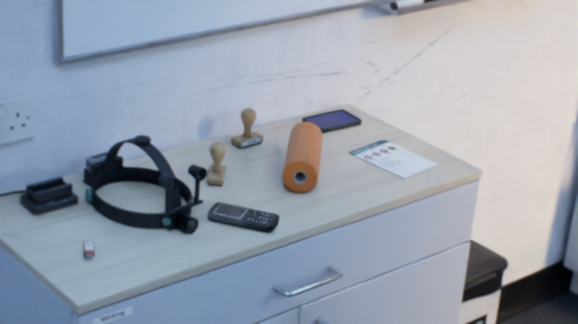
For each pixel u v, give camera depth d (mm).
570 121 3279
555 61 3125
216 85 2387
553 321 3403
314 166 2192
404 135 2496
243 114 2359
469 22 2834
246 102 2458
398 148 2427
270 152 2369
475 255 2760
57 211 2078
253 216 2081
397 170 2330
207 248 1999
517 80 3047
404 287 2346
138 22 2190
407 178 2306
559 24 3075
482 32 2880
